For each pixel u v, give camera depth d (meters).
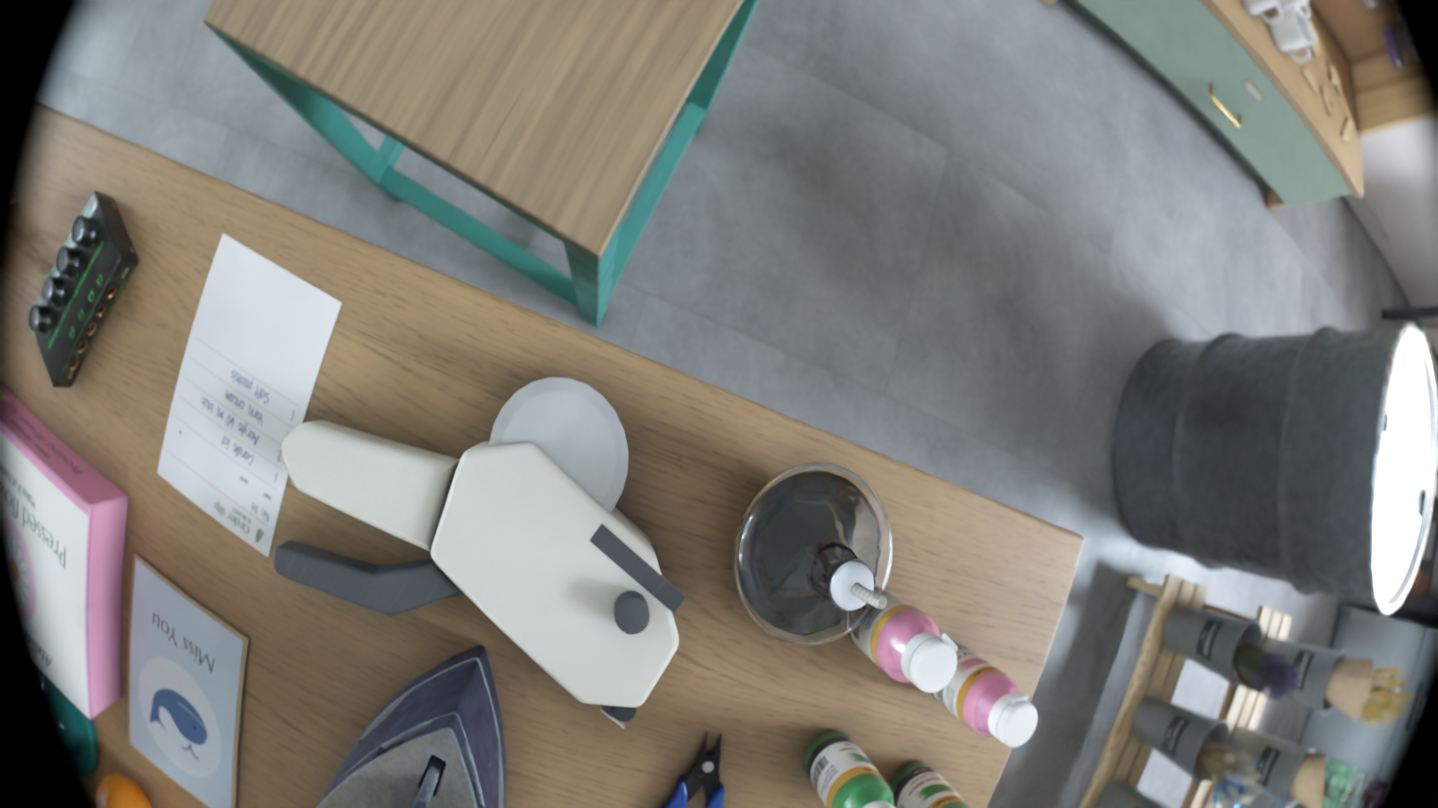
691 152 1.189
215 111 0.989
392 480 0.319
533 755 0.367
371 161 0.885
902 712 0.414
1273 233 1.541
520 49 0.470
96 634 0.267
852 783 0.340
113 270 0.282
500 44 0.467
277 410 0.335
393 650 0.350
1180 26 1.134
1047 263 1.341
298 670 0.336
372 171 0.905
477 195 1.114
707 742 0.388
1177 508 1.171
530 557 0.327
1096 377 1.370
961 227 1.297
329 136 0.723
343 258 0.344
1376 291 1.742
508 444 0.328
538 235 1.137
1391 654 1.327
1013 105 1.327
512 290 1.129
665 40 0.492
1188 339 1.440
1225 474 1.030
